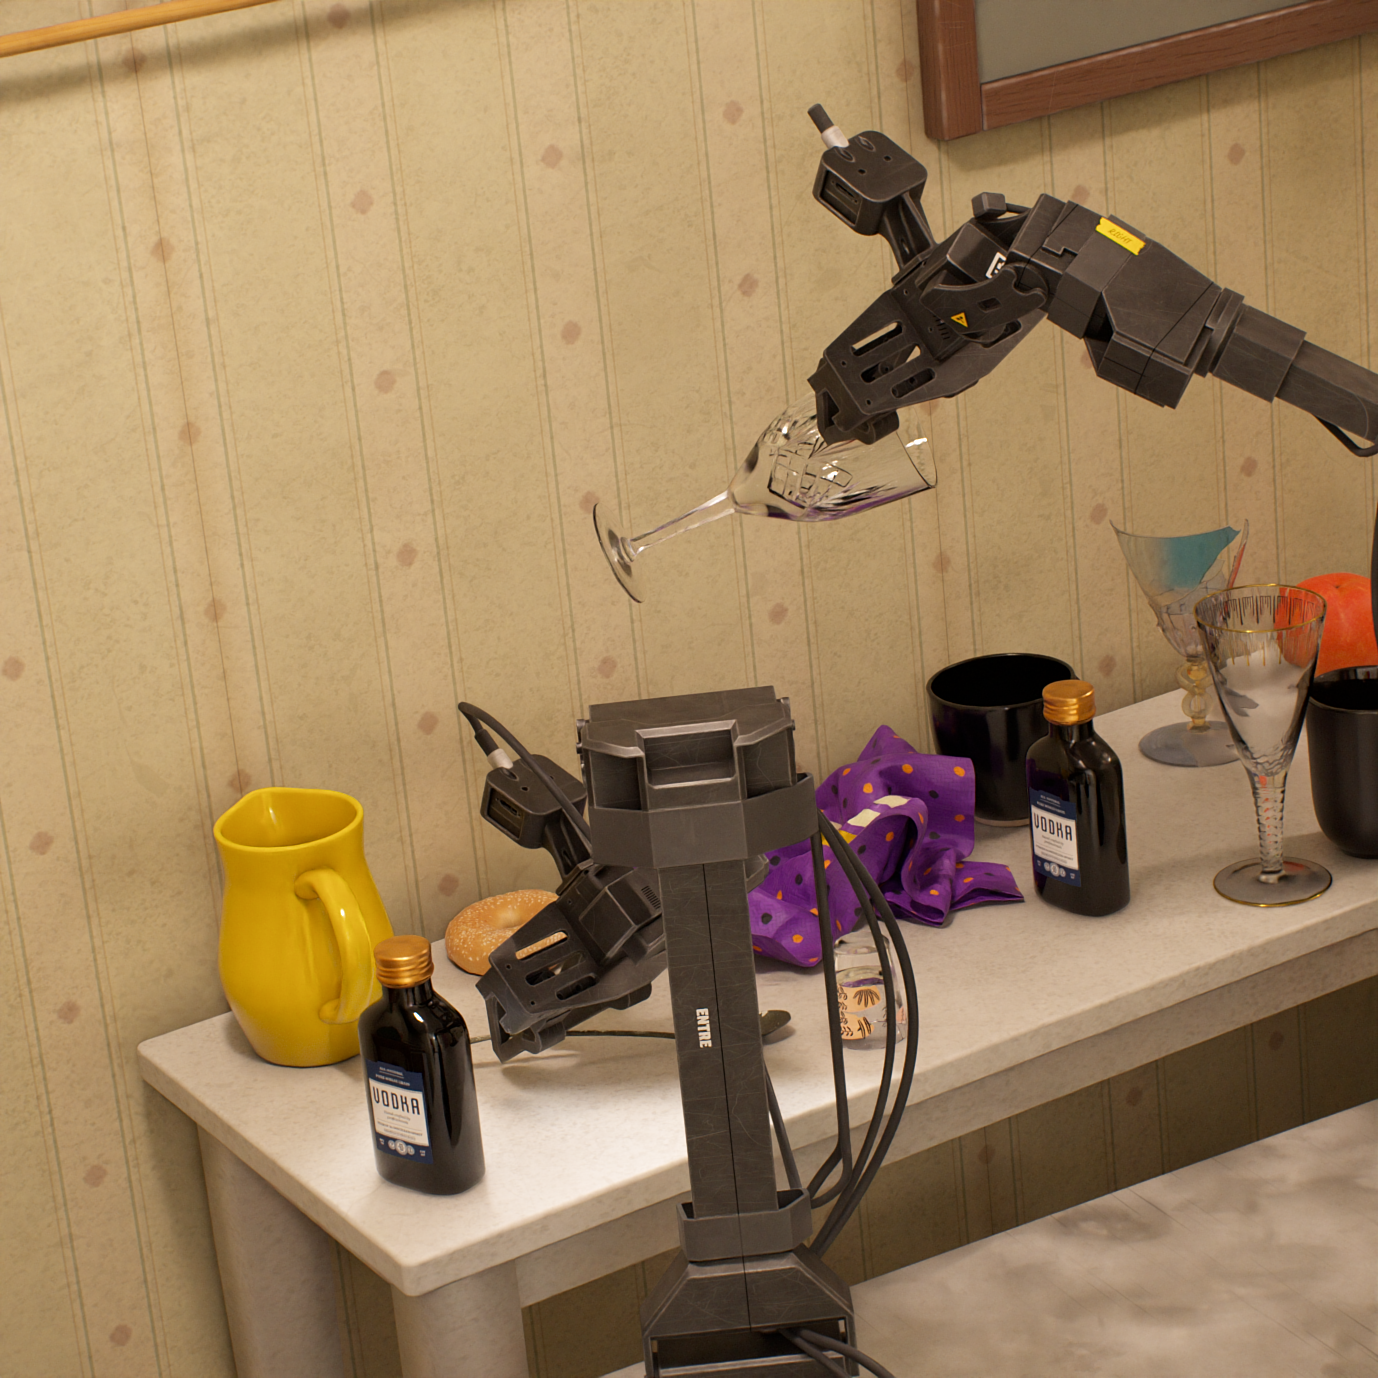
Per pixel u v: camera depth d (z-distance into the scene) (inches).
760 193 99.20
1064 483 106.60
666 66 96.84
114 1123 96.44
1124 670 109.38
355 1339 101.78
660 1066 91.51
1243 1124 116.18
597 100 96.09
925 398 84.55
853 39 99.46
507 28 94.31
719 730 72.71
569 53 95.35
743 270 99.52
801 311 100.75
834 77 99.45
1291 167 107.83
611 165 96.76
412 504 96.30
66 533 91.73
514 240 95.89
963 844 99.73
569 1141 88.56
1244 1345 84.76
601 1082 91.05
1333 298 109.81
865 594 104.11
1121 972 93.71
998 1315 86.81
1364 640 106.78
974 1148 111.03
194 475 93.05
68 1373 97.60
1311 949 95.53
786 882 98.64
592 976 88.50
